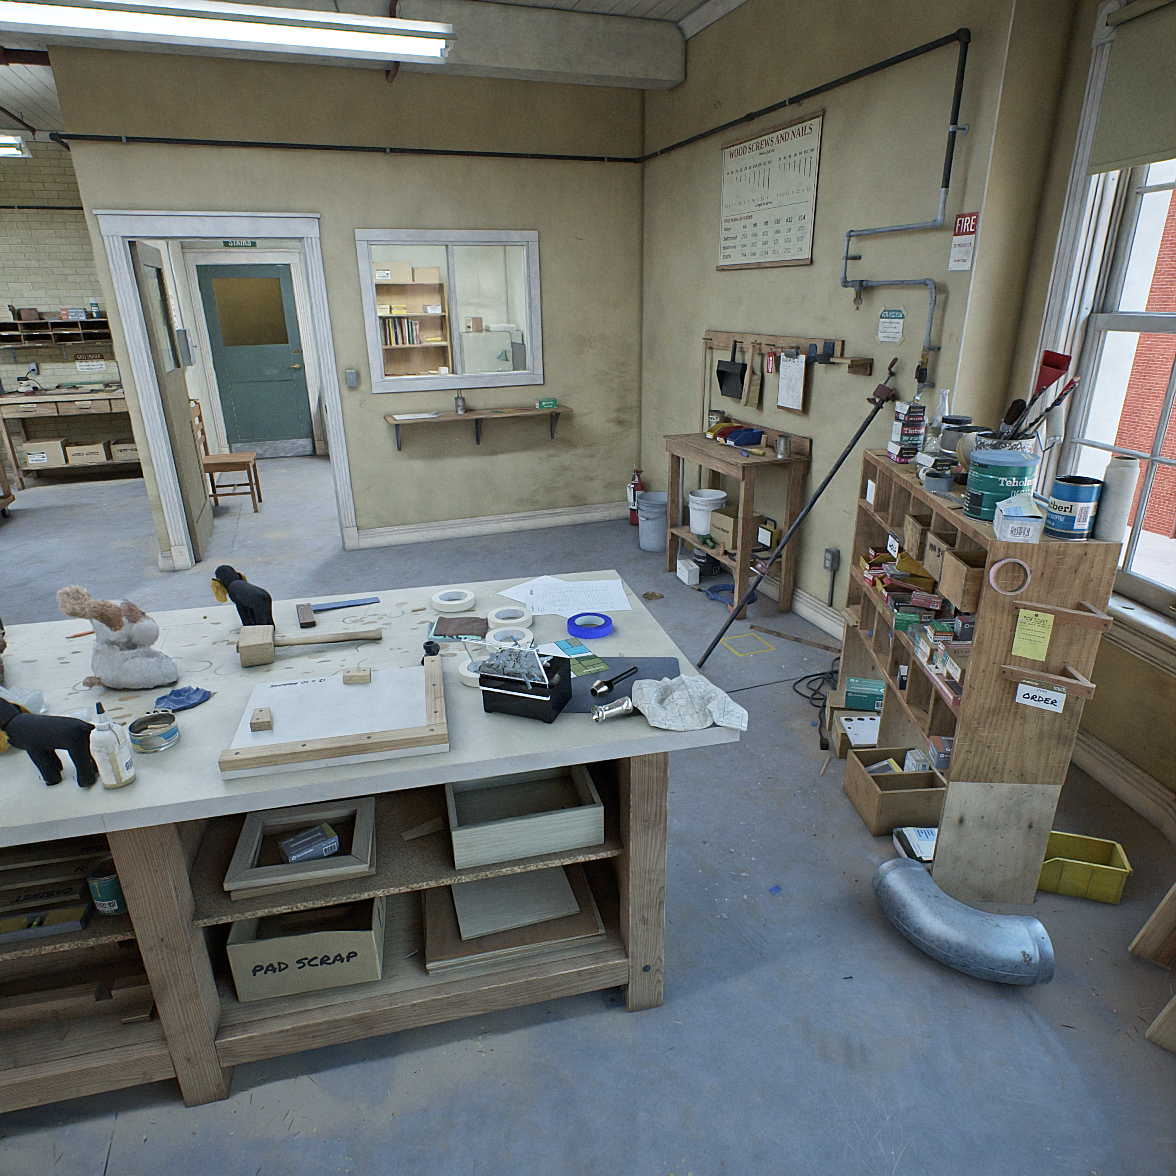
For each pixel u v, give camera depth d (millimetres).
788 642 3983
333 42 3157
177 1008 1634
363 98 4693
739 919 2230
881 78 3245
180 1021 1647
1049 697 1943
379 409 5329
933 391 3215
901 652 2652
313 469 8233
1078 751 2907
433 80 4787
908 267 3250
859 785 2649
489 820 1907
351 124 4717
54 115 6601
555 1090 1759
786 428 4227
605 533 5852
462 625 2060
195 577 5071
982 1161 1601
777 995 1987
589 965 1864
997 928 1972
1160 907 1998
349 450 5352
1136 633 2609
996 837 2191
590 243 5443
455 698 1715
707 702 1631
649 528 5365
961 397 3133
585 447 5943
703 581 4845
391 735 1495
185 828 1749
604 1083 1773
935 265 3115
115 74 4261
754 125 4120
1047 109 2825
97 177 4383
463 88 4857
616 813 1934
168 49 3944
